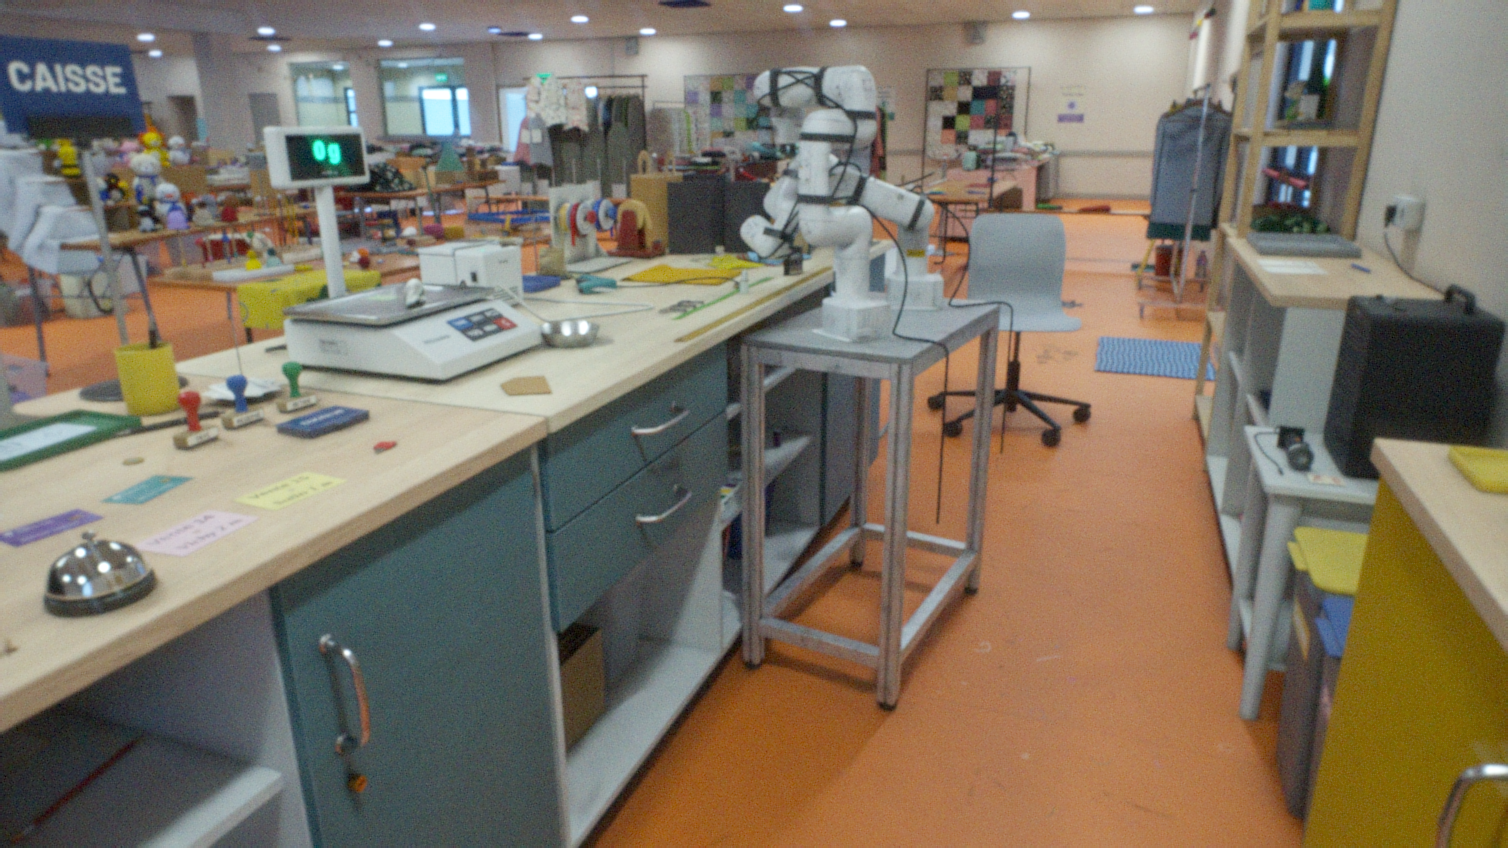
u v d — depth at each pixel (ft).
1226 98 27.102
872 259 10.428
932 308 7.880
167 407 4.559
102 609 2.684
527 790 4.783
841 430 9.934
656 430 5.471
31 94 4.370
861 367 6.526
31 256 14.921
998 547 9.926
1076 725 7.002
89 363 17.886
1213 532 10.250
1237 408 9.577
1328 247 10.034
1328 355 7.434
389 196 25.406
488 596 4.293
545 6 44.349
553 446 4.677
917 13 48.325
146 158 17.554
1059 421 14.053
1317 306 7.367
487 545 4.245
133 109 4.822
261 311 10.943
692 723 7.057
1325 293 7.467
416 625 3.844
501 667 4.450
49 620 2.658
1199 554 9.735
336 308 5.367
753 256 9.189
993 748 6.752
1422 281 7.873
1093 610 8.640
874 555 9.763
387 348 5.038
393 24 51.895
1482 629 2.916
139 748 3.574
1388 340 6.182
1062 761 6.611
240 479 3.706
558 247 8.390
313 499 3.504
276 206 21.294
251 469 3.813
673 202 9.751
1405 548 3.694
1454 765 3.012
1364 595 4.155
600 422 5.094
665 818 6.096
